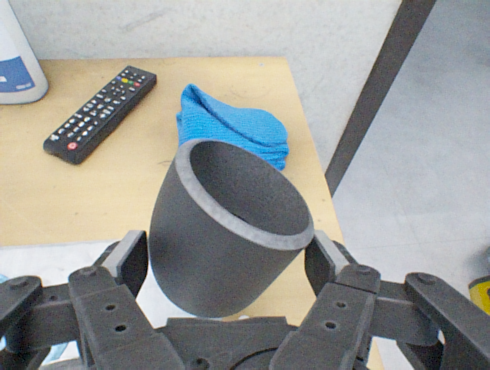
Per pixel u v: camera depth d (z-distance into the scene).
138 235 0.137
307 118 0.628
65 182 0.332
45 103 0.395
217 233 0.113
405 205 1.328
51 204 0.316
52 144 0.337
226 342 0.075
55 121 0.379
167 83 0.432
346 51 0.516
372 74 0.547
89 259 0.282
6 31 0.326
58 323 0.097
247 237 0.112
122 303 0.079
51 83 0.417
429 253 1.210
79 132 0.347
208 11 0.440
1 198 0.316
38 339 0.096
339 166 0.747
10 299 0.088
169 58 0.464
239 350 0.073
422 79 1.837
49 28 0.433
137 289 0.131
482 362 0.072
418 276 0.101
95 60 0.450
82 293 0.092
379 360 0.257
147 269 0.148
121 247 0.125
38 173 0.336
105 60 0.452
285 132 0.357
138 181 0.339
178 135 0.366
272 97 0.430
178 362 0.058
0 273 0.269
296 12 0.456
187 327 0.080
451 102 1.737
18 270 0.276
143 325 0.071
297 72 0.539
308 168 0.365
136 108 0.401
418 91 1.771
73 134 0.343
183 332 0.078
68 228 0.303
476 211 1.335
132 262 0.124
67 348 0.246
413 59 1.948
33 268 0.278
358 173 1.407
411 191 1.371
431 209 1.325
